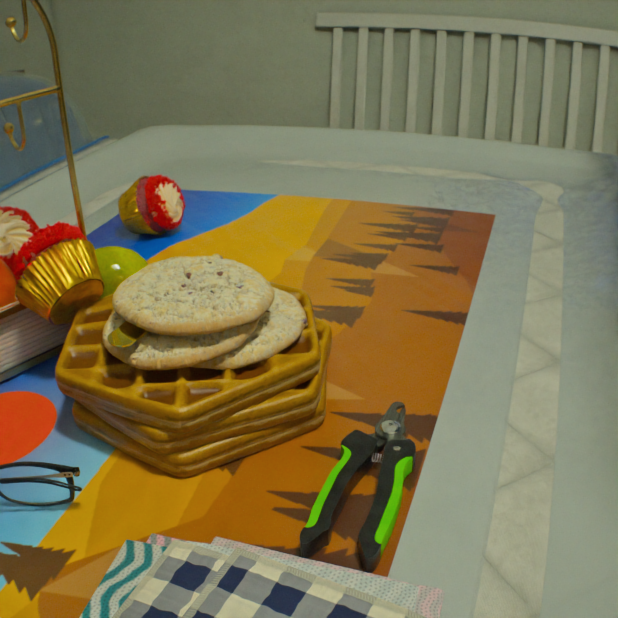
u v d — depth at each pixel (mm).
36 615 331
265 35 2279
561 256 699
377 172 948
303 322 465
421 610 333
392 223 769
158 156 1072
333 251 705
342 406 480
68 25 2450
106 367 431
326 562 364
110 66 2507
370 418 468
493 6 2002
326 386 501
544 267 675
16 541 375
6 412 483
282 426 440
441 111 2175
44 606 337
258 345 436
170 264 460
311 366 441
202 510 398
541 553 367
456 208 820
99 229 790
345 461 413
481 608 338
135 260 569
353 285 637
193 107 2514
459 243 718
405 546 376
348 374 514
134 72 2496
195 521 391
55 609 335
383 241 725
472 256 690
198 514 395
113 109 2612
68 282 464
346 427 461
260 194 868
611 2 1871
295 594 337
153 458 421
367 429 458
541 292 629
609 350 541
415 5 2075
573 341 554
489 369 521
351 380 507
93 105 2626
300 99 2380
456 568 361
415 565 364
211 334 422
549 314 593
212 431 415
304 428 451
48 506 400
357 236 738
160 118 2579
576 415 470
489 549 371
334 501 384
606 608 332
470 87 2119
